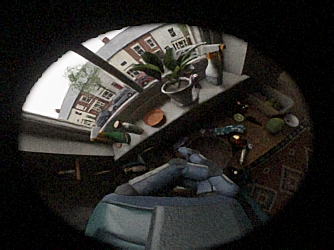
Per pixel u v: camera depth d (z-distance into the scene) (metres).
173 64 0.176
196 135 0.484
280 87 0.538
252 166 0.724
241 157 0.304
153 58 0.155
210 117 0.464
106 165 0.617
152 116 0.417
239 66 0.184
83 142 0.370
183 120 0.470
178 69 0.142
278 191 0.403
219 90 0.281
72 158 0.298
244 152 0.299
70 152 0.268
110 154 0.491
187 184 0.058
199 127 0.486
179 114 0.352
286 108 0.172
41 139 0.162
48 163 0.207
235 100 0.394
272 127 0.224
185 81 0.256
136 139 0.440
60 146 0.236
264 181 0.568
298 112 0.407
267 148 0.264
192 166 0.055
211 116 0.461
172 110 0.375
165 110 0.394
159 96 0.371
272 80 0.330
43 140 0.170
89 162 0.429
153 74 0.171
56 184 0.304
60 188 0.309
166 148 0.572
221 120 0.427
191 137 0.496
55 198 0.222
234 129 0.342
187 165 0.057
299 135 0.402
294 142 0.442
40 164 0.172
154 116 0.410
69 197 0.314
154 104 0.412
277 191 0.411
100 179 0.704
